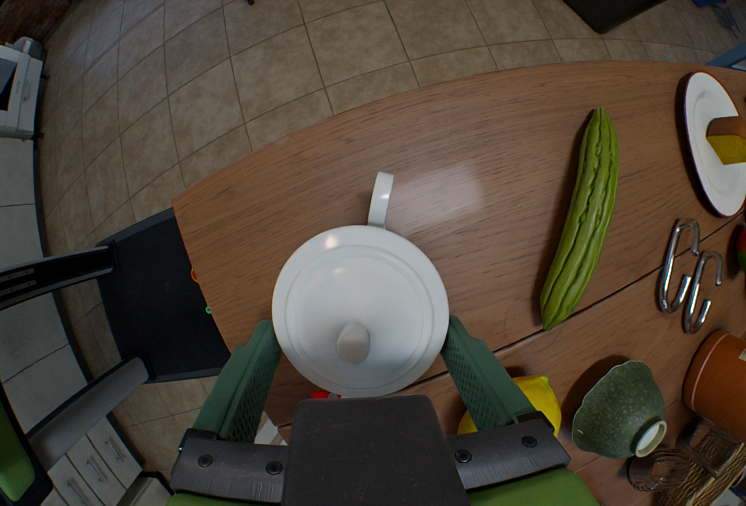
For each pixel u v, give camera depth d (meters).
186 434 0.072
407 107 0.204
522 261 0.237
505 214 0.228
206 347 0.682
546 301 0.224
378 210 0.148
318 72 0.844
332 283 0.145
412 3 0.836
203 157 0.828
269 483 0.057
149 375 0.645
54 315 0.646
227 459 0.060
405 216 0.218
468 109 0.210
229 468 0.058
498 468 0.069
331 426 0.055
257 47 0.784
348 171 0.206
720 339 0.278
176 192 0.830
